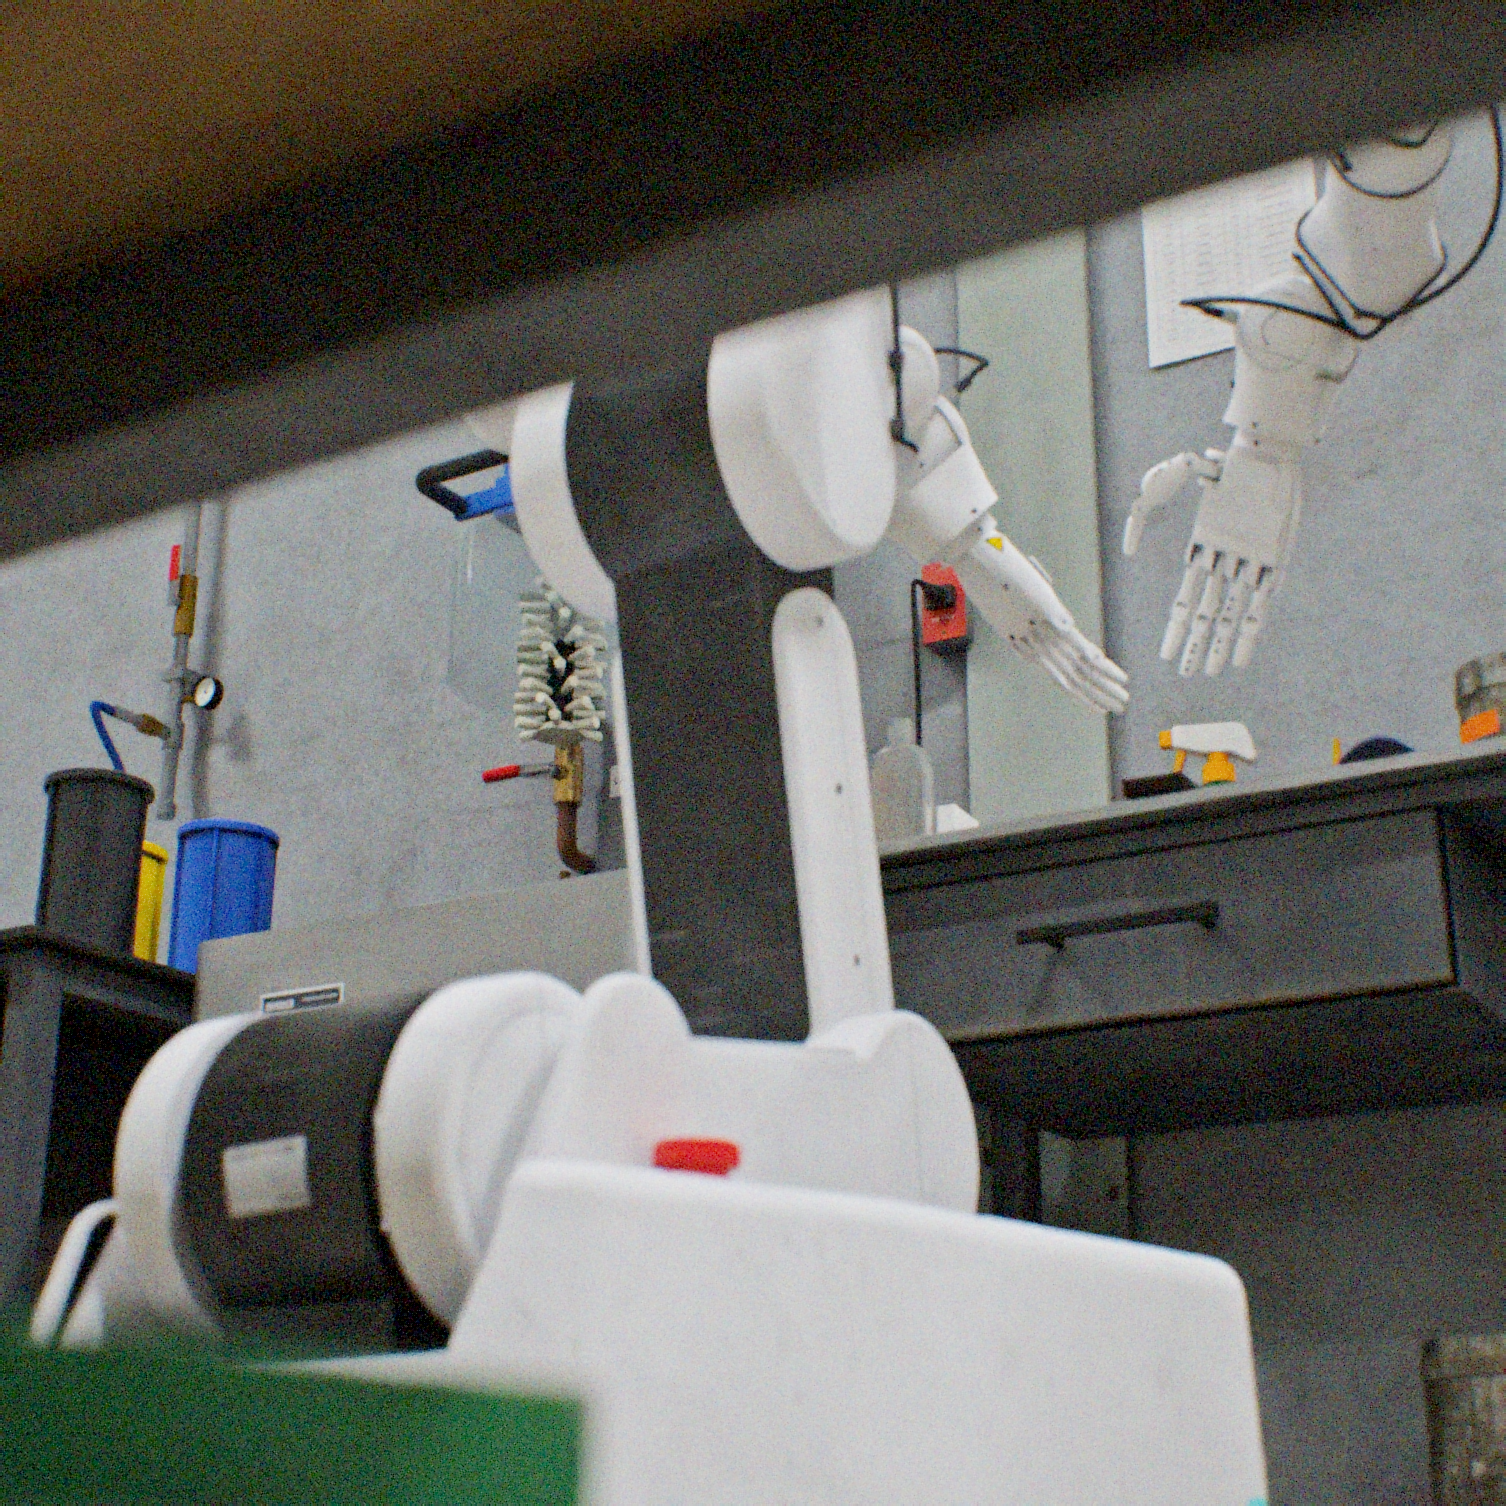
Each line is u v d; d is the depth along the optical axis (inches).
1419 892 65.70
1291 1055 73.41
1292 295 66.21
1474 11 12.40
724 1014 52.14
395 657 121.58
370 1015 39.43
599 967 79.67
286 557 128.33
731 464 51.57
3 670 139.09
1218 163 13.82
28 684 137.41
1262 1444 85.96
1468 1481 65.70
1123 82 13.19
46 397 17.78
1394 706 91.49
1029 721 99.24
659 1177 37.26
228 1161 38.92
